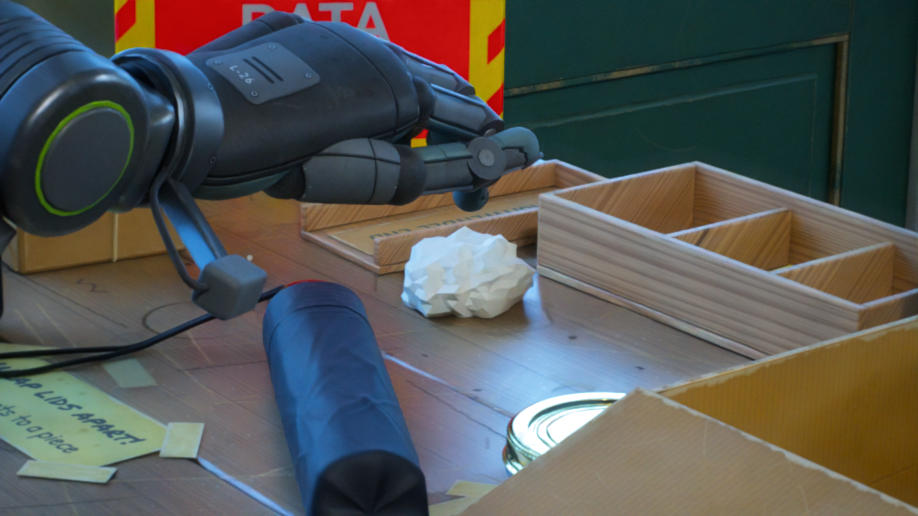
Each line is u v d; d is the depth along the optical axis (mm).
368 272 1449
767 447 841
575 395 1018
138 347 1304
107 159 920
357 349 1174
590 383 1276
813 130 2683
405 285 1371
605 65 2459
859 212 2756
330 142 1020
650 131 2529
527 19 2380
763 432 943
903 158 2780
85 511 1106
